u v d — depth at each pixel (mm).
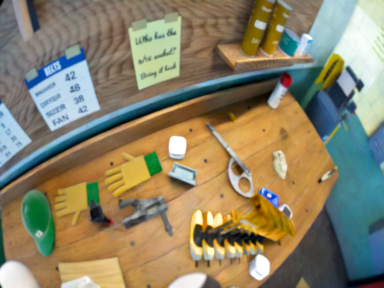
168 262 457
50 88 291
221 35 478
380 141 667
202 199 573
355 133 1037
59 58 260
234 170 645
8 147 262
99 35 294
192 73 555
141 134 633
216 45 503
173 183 586
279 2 381
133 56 390
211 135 707
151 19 337
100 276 377
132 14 302
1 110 185
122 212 507
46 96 295
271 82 849
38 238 344
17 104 230
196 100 666
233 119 747
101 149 563
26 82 222
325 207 1578
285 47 568
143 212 470
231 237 463
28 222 311
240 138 724
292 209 595
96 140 516
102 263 400
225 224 404
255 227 382
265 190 569
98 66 352
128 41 351
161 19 351
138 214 462
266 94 912
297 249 1319
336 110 828
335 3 519
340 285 1032
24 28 121
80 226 448
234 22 455
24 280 85
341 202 1314
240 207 580
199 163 638
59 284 315
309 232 1415
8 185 328
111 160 586
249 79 794
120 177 553
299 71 1020
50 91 296
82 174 536
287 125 821
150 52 409
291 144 761
